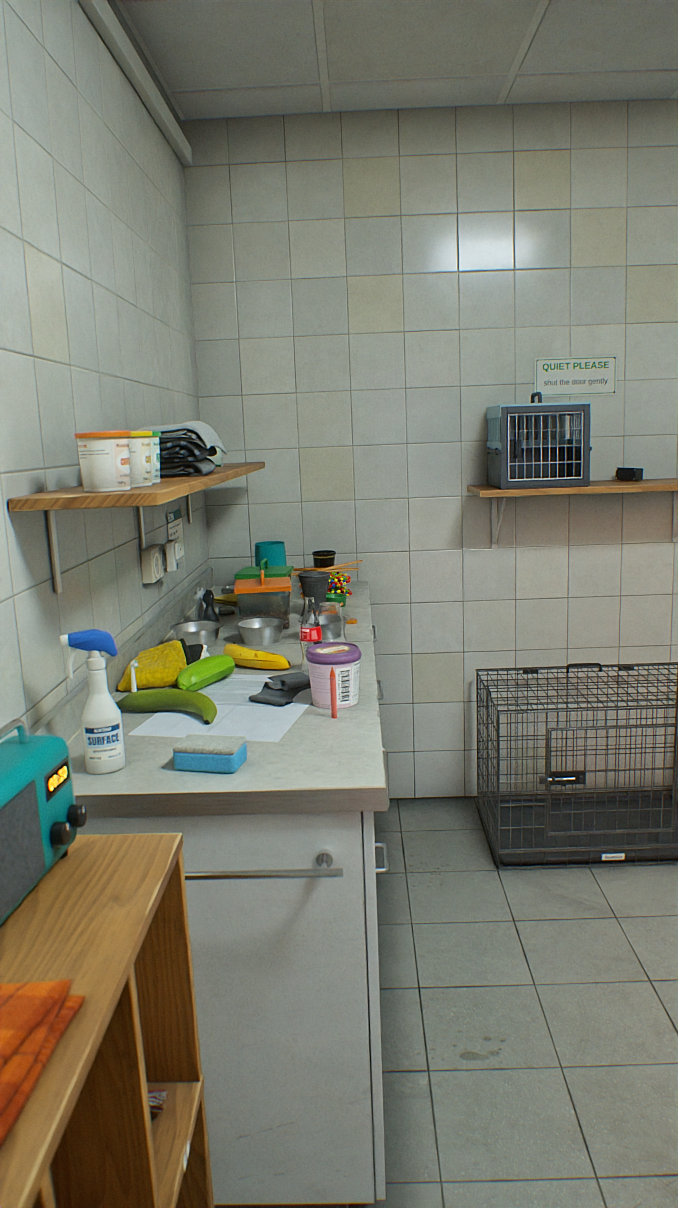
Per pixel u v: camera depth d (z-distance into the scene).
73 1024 0.736
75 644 1.376
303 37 2.345
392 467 3.157
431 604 3.253
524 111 2.911
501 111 2.913
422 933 2.478
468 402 3.106
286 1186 1.476
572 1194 1.589
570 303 3.031
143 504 1.371
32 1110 0.638
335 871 1.295
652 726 2.718
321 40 2.382
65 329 1.687
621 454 3.128
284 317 3.063
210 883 1.365
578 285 3.018
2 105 1.395
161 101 2.481
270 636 2.250
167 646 1.955
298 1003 1.404
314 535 3.212
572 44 2.441
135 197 2.274
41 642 1.510
